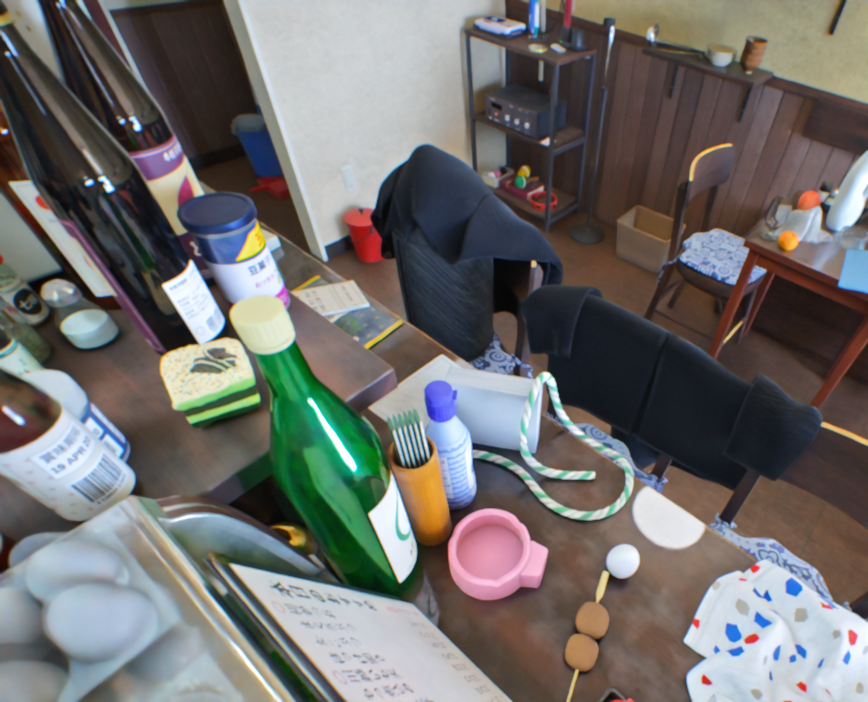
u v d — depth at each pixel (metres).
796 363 2.487
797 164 2.340
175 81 2.941
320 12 2.110
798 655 0.602
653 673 0.592
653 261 2.851
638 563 0.636
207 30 2.936
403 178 1.004
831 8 1.955
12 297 0.510
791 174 2.380
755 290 2.298
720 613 0.639
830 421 2.251
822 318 2.335
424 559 0.660
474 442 0.783
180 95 2.992
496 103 2.784
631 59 2.542
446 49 2.660
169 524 0.378
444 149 2.987
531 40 2.589
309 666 0.298
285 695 0.295
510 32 2.562
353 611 0.436
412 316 1.212
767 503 1.946
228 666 0.302
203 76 3.031
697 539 0.709
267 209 3.020
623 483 0.760
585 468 0.772
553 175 3.273
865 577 1.778
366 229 2.590
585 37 2.625
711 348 2.173
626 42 2.504
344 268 2.703
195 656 0.304
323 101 2.303
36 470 0.340
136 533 0.350
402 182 1.004
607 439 1.204
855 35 1.956
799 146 2.293
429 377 0.868
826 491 0.930
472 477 0.684
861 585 1.758
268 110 2.189
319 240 2.640
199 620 0.317
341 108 2.384
